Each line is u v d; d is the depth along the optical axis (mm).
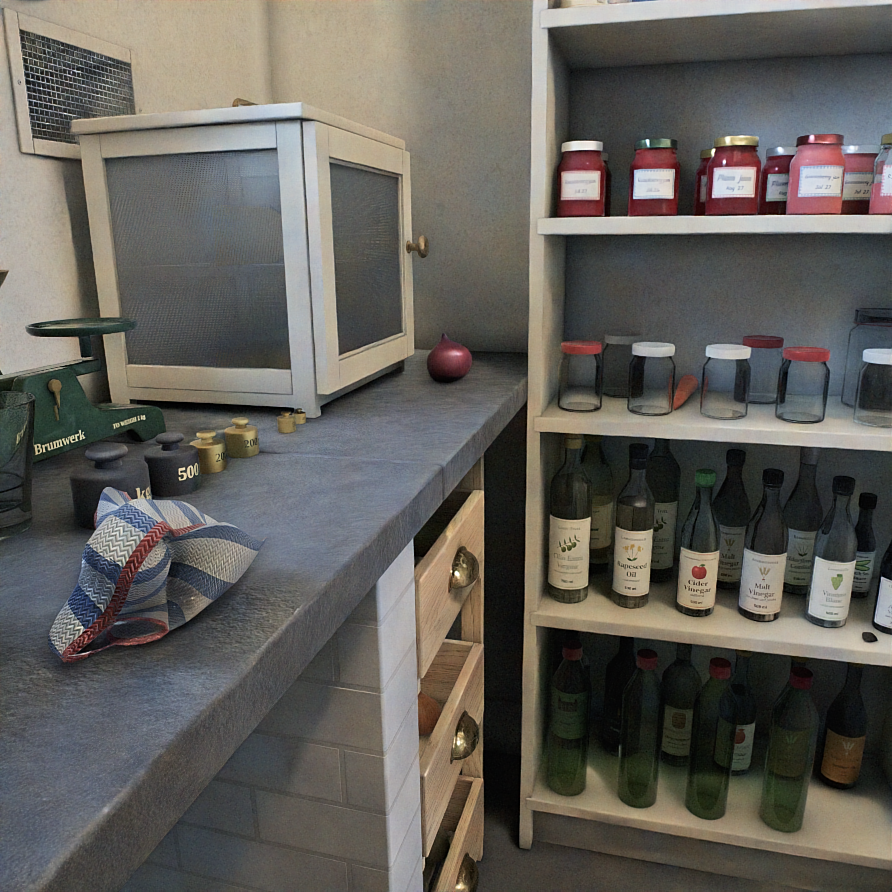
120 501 495
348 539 542
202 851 872
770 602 1200
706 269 1308
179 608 426
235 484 668
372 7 1342
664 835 1335
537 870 1343
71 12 934
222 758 360
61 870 258
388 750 768
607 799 1351
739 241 1282
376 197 1045
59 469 718
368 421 895
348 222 947
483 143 1353
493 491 1523
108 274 940
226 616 431
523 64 1300
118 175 907
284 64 1411
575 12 1006
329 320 892
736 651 1367
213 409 970
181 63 1158
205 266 931
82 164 910
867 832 1258
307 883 840
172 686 363
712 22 996
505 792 1540
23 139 871
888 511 1329
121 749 317
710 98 1237
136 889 923
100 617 384
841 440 1057
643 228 1055
